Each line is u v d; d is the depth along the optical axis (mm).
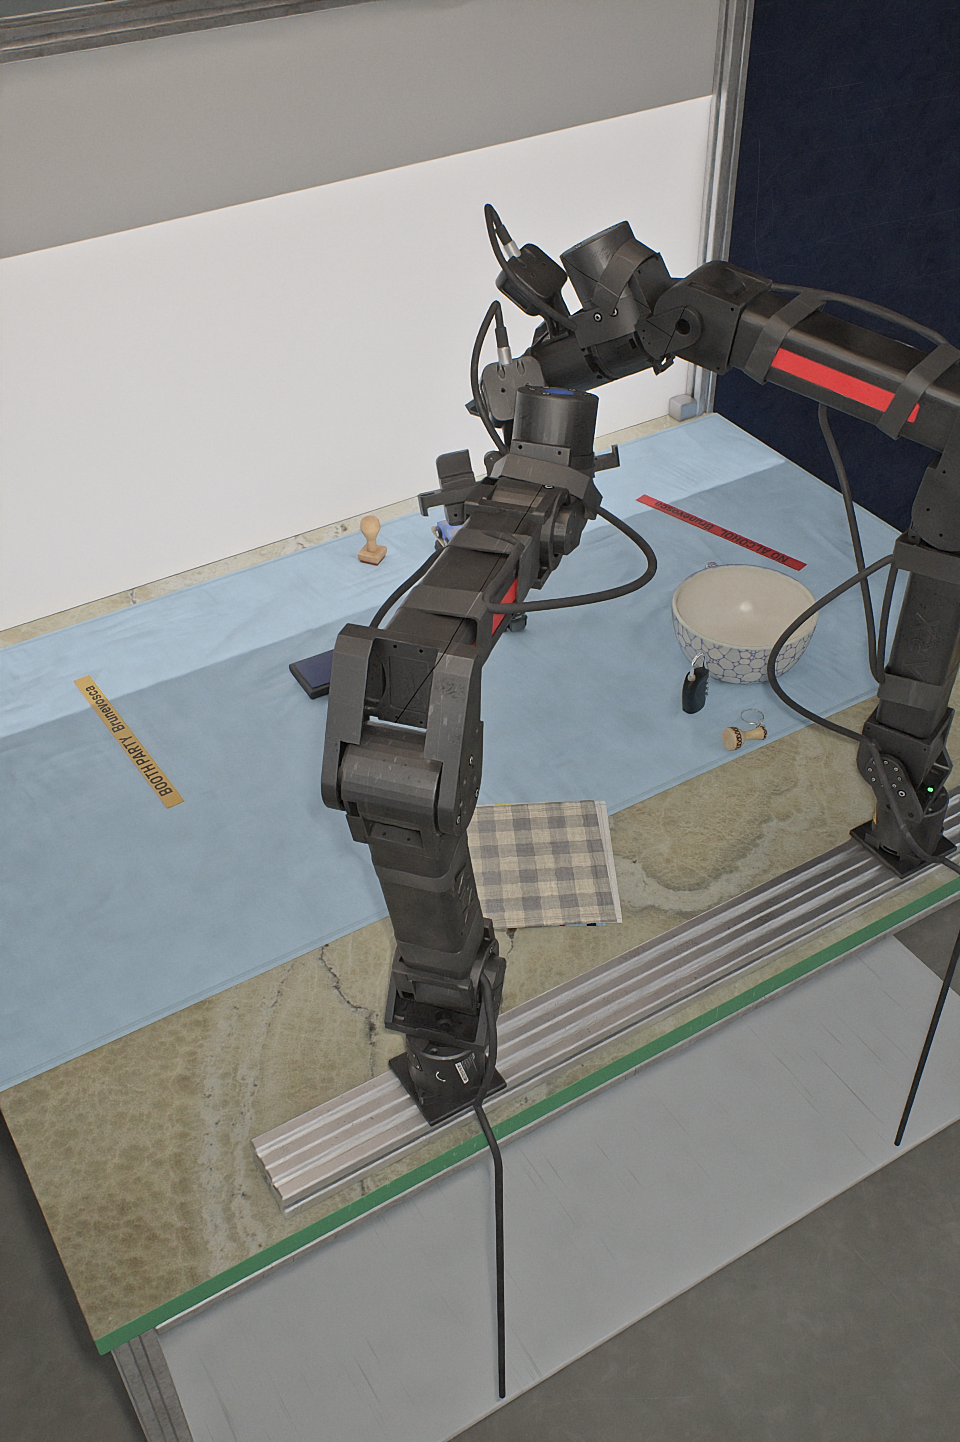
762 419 2337
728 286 1101
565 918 1290
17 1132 1130
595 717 1509
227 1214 1073
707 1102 1857
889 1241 1949
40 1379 1821
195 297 1538
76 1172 1102
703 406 2012
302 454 1726
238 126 1458
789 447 2412
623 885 1324
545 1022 1168
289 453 1715
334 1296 1662
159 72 1387
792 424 2383
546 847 1358
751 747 1469
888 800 1210
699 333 1096
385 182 1581
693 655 1531
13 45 1284
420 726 848
